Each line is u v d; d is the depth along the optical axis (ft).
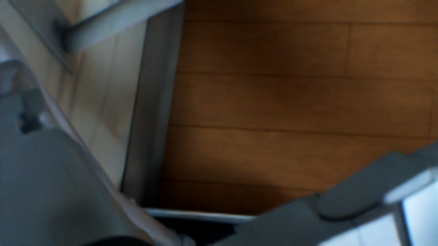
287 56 3.301
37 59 2.180
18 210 0.593
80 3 2.442
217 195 3.245
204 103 3.348
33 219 0.581
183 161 3.314
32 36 2.136
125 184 3.002
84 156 0.655
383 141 3.124
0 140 0.715
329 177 3.146
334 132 3.181
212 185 3.260
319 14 3.307
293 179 3.181
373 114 3.158
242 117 3.292
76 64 2.405
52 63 2.279
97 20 2.134
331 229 0.577
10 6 1.998
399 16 3.220
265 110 3.274
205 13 3.438
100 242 0.540
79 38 2.223
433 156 0.605
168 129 3.362
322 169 3.160
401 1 3.231
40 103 0.777
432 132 3.085
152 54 3.188
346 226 0.573
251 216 2.969
